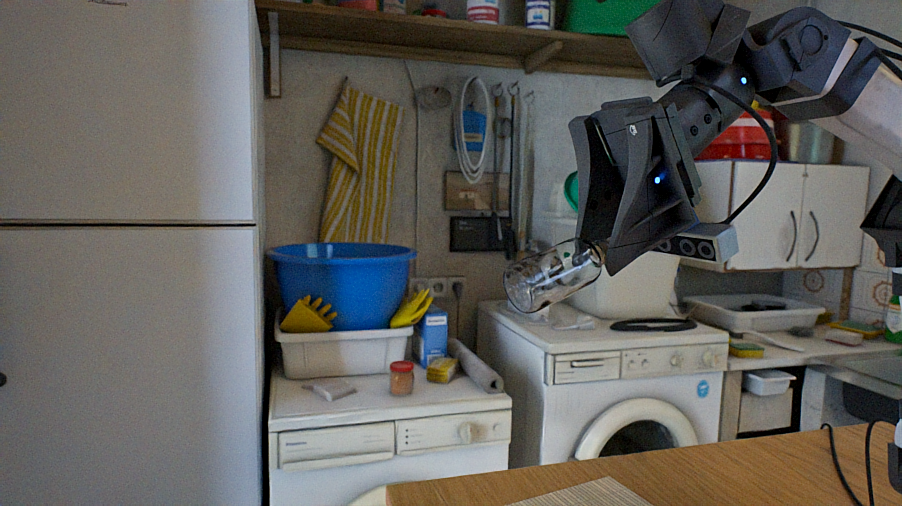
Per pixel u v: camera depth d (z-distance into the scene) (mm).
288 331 1531
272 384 1498
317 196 1969
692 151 446
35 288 1151
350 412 1322
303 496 1321
